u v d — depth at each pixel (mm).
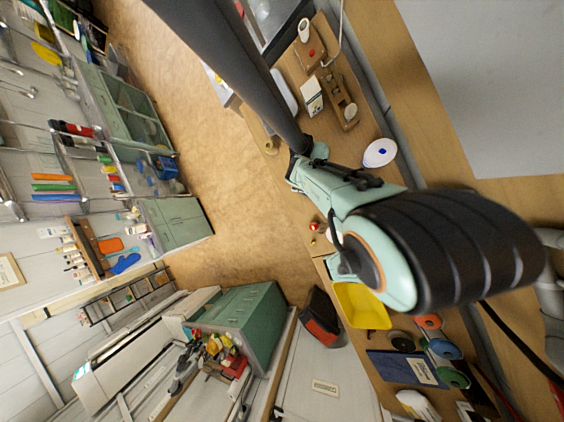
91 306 2637
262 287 1843
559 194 142
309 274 1712
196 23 82
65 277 1176
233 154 1793
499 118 92
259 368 1192
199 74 1730
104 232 1487
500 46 77
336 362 1148
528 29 66
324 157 387
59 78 1532
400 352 588
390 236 56
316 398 986
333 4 457
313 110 492
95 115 1549
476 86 96
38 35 1466
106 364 1814
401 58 249
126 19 2128
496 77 85
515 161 94
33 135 1312
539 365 188
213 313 1668
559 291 169
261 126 636
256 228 1922
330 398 953
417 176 465
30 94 1355
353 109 445
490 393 479
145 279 3358
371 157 381
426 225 52
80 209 1400
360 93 447
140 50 2151
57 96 1561
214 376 1500
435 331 450
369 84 484
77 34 1813
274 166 657
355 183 103
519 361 293
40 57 1556
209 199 2238
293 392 1082
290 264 1808
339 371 1079
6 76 1296
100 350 2101
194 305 2195
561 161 75
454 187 268
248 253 2124
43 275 1092
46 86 1513
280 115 203
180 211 1940
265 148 579
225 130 1758
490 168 111
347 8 318
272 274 2002
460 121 116
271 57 574
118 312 2895
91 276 1231
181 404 1365
